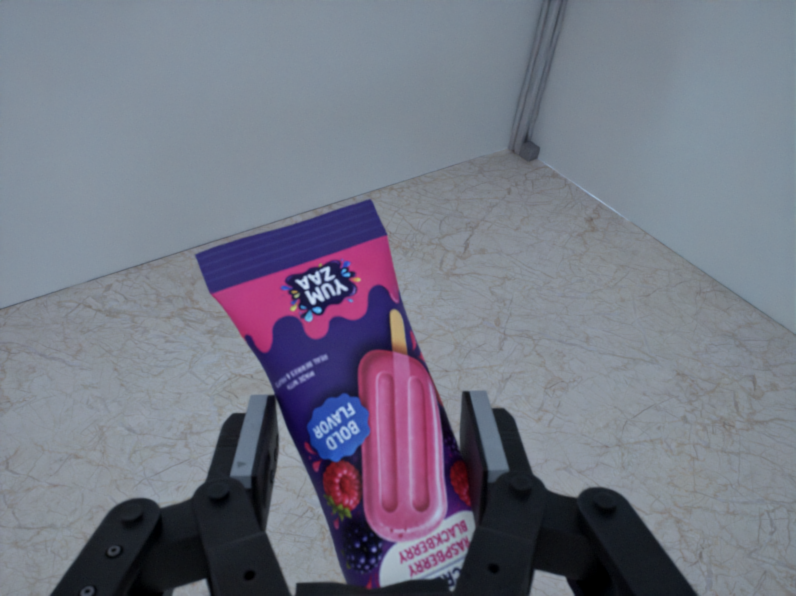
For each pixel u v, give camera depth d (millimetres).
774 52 615
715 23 650
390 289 208
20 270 598
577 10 772
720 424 592
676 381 625
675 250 772
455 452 194
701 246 743
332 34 641
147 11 529
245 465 168
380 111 736
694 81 686
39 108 525
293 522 486
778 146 640
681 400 608
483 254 737
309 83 659
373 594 135
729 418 598
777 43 611
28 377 557
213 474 171
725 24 642
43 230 588
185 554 154
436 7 695
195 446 524
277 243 213
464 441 197
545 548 158
